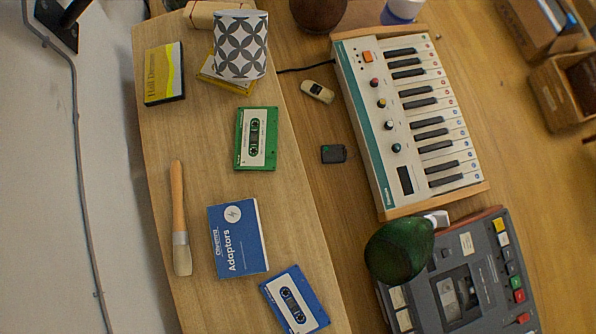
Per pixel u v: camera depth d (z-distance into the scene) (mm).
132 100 592
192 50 532
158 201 477
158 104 509
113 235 405
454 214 623
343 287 599
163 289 505
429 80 638
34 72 302
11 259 217
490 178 637
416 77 640
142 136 500
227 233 437
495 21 1567
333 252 615
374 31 643
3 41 253
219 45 424
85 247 333
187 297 445
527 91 1470
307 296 431
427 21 724
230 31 406
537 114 1441
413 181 576
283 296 435
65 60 373
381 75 623
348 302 593
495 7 1587
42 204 278
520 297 512
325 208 633
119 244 413
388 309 524
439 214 548
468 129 662
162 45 519
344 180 644
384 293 531
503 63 1507
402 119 602
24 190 256
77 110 375
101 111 456
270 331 433
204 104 509
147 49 519
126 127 538
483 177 591
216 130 499
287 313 430
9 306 198
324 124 670
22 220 244
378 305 590
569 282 1250
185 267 431
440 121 608
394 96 613
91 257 333
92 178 390
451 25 1559
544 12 1288
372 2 732
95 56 465
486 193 630
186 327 435
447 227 560
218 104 508
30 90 292
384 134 597
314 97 676
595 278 1244
